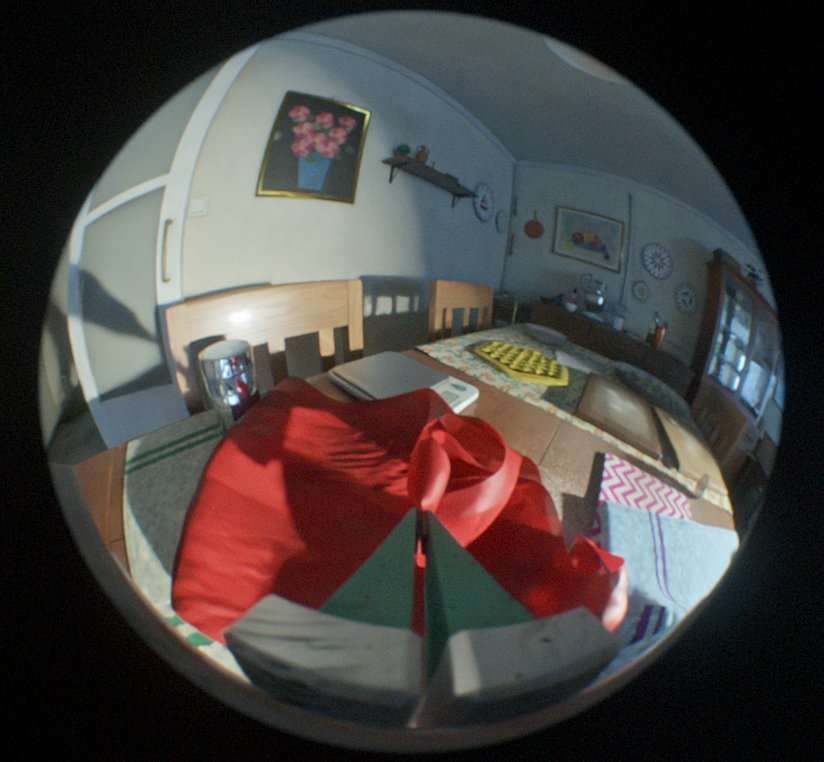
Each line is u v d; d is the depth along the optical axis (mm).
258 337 350
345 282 452
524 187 1739
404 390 357
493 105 774
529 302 2194
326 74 332
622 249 1324
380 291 1294
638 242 1177
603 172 1058
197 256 546
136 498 102
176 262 384
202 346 274
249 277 755
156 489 127
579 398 440
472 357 569
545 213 1727
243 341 246
